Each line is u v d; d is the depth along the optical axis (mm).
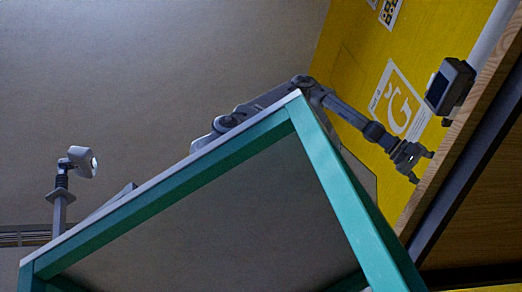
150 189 781
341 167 623
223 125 1198
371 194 1653
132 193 794
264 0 2857
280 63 3165
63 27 2674
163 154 3415
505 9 1640
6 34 2624
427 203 1073
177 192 762
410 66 2240
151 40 2847
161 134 3299
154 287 953
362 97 2627
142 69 2953
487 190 1096
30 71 2790
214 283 993
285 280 1049
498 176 1072
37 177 3279
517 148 1024
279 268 1015
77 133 3133
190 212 842
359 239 551
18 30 2625
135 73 2959
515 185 1111
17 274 3833
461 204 1107
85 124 3104
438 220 1046
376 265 524
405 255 1044
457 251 1237
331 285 1107
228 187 825
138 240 856
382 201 2447
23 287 792
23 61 2742
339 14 2869
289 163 824
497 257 1309
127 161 3377
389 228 968
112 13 2690
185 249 902
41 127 3041
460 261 1274
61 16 2633
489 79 878
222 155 744
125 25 2751
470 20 1892
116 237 793
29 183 3295
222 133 1192
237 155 742
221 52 3009
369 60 2564
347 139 2776
